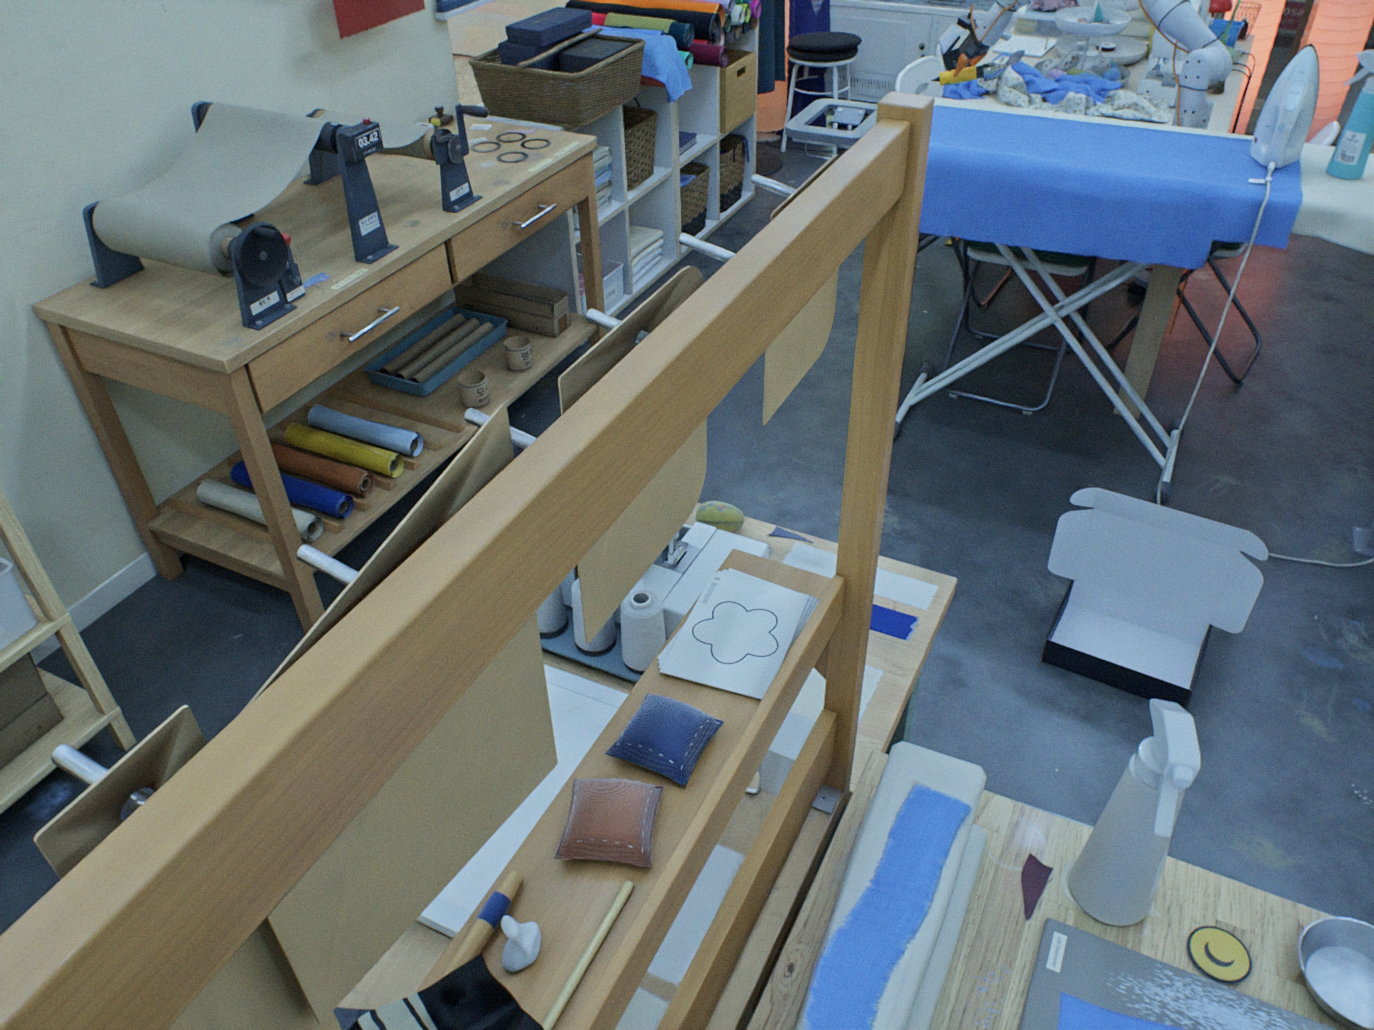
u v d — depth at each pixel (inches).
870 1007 32.89
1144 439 117.70
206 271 84.78
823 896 41.54
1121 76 141.89
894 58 202.63
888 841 37.65
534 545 16.28
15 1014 9.75
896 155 28.92
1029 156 101.67
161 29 93.82
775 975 39.01
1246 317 141.22
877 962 34.01
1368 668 95.76
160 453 105.85
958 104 115.55
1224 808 84.12
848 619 41.69
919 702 93.50
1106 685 94.69
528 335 132.53
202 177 90.54
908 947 34.46
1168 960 39.20
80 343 90.59
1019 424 128.49
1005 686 94.81
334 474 105.81
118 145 93.07
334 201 106.63
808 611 40.74
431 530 16.13
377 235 95.86
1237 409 130.28
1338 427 126.74
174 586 107.60
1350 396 132.18
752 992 41.01
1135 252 99.92
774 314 23.40
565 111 125.81
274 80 106.30
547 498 16.26
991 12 122.16
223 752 12.08
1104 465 121.42
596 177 138.94
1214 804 84.44
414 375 121.79
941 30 195.98
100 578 103.37
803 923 40.64
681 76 140.60
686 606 56.49
